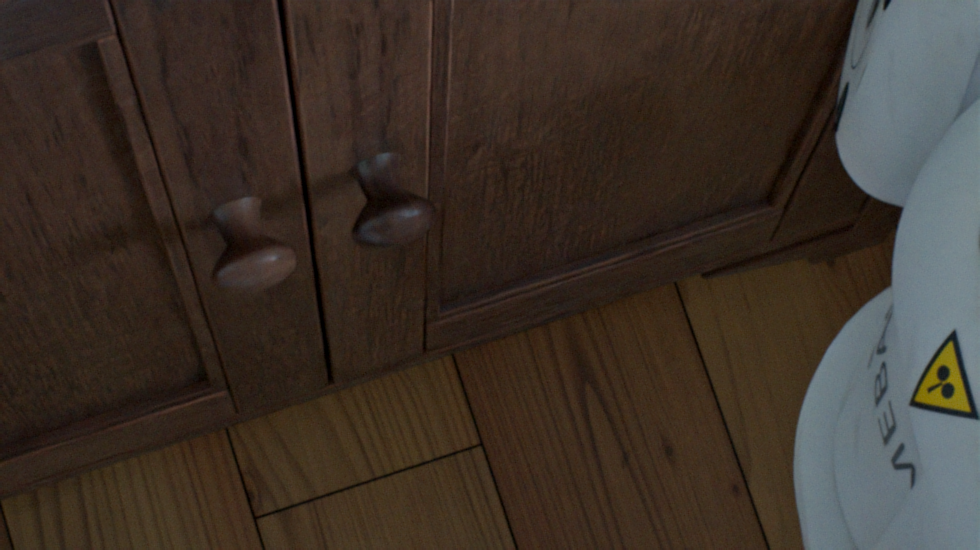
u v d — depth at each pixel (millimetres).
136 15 854
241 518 1561
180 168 1020
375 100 1021
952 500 373
